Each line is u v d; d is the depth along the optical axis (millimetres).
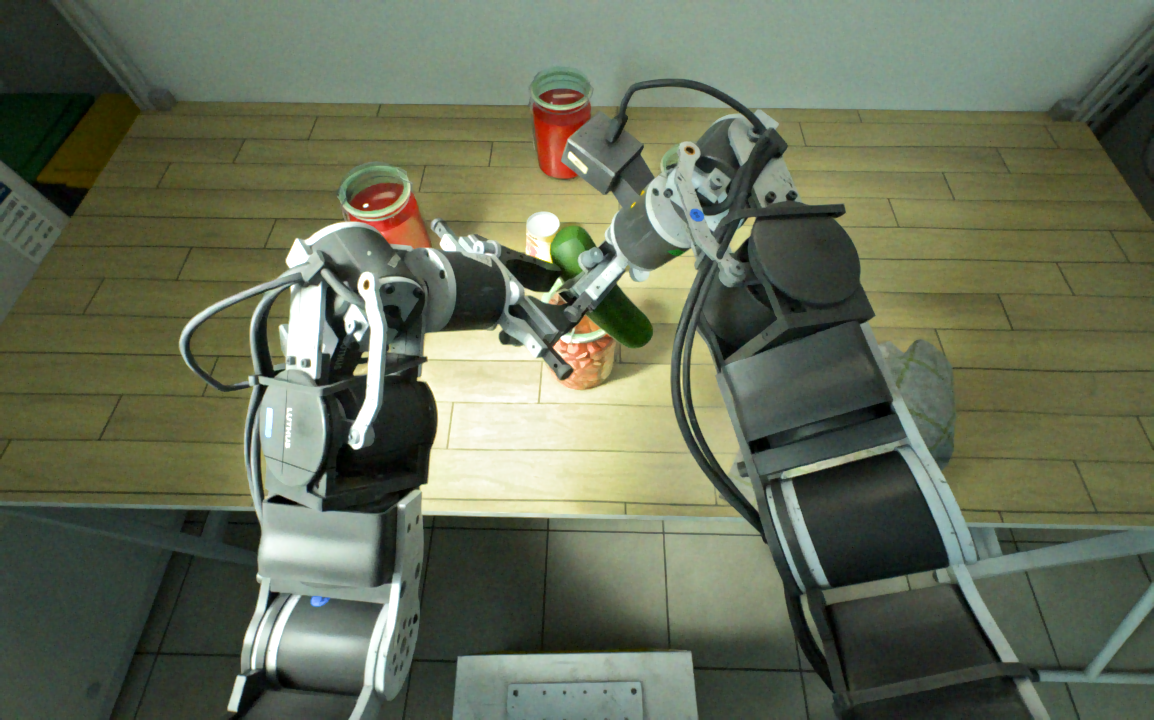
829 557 242
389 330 307
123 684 1182
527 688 766
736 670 1193
